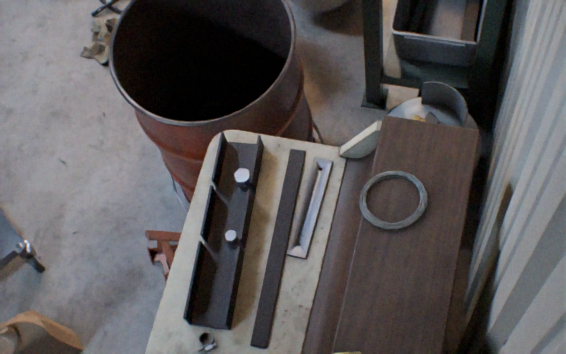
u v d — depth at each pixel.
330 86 2.759
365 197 1.428
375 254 1.388
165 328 1.559
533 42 1.578
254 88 2.590
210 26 2.265
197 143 1.967
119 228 2.646
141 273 2.572
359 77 2.759
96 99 2.862
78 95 2.878
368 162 1.598
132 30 2.068
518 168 1.418
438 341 1.314
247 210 1.587
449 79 2.486
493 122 2.587
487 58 2.286
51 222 2.688
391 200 1.424
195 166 2.103
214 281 1.578
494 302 1.337
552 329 0.706
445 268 1.362
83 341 2.506
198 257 1.557
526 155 1.354
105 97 2.860
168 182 2.691
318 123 2.708
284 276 1.570
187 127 1.880
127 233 2.635
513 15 2.520
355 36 2.828
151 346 1.548
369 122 2.684
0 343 2.194
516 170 1.432
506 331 1.228
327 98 2.742
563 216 0.804
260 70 2.469
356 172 1.626
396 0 2.426
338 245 1.571
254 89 2.596
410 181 1.434
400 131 1.476
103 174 2.735
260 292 1.563
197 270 1.559
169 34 2.218
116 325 2.513
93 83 2.891
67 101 2.874
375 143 1.559
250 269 1.585
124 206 2.676
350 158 1.652
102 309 2.540
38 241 2.665
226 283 1.573
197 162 2.050
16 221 2.706
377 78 2.543
